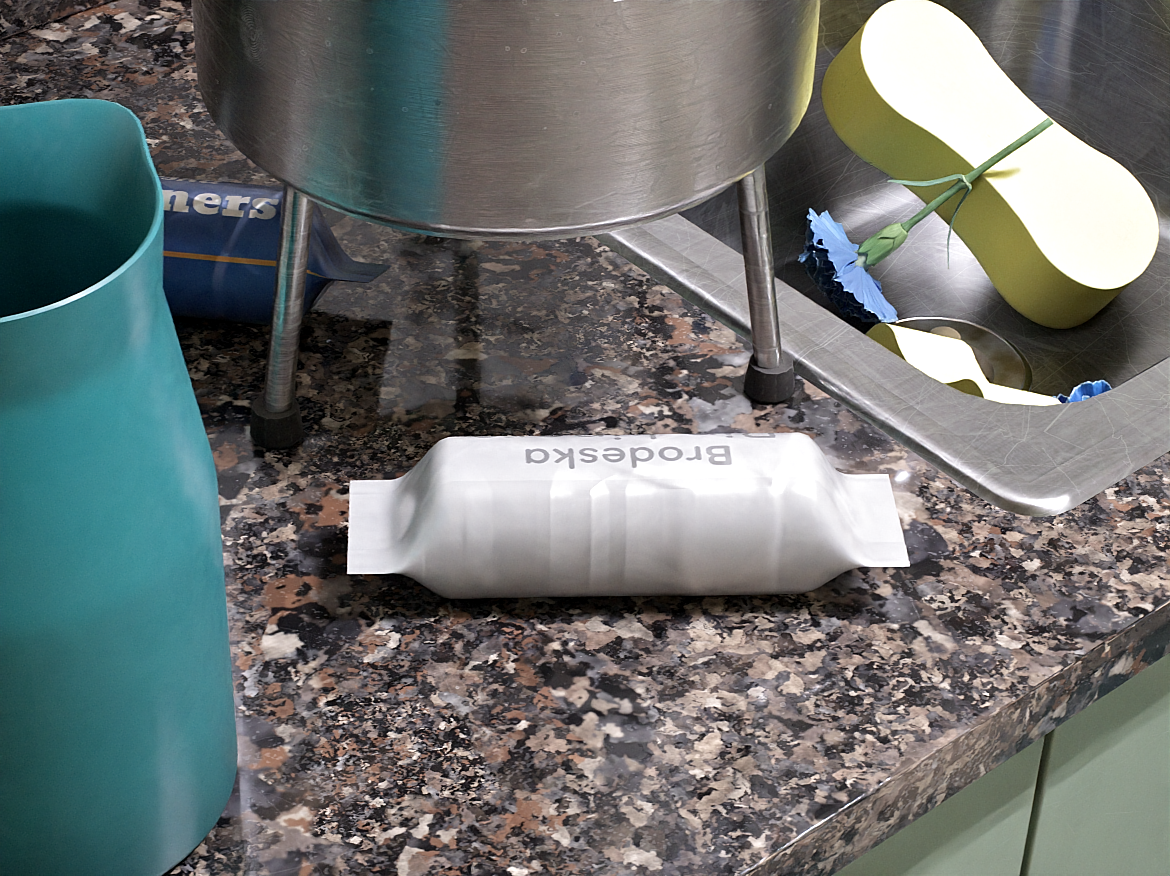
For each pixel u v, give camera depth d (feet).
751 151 2.994
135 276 2.302
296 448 3.229
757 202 3.171
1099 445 3.262
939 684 2.931
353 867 2.695
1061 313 4.480
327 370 3.356
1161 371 3.389
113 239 2.507
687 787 2.796
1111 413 3.316
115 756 2.522
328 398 3.310
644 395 3.332
